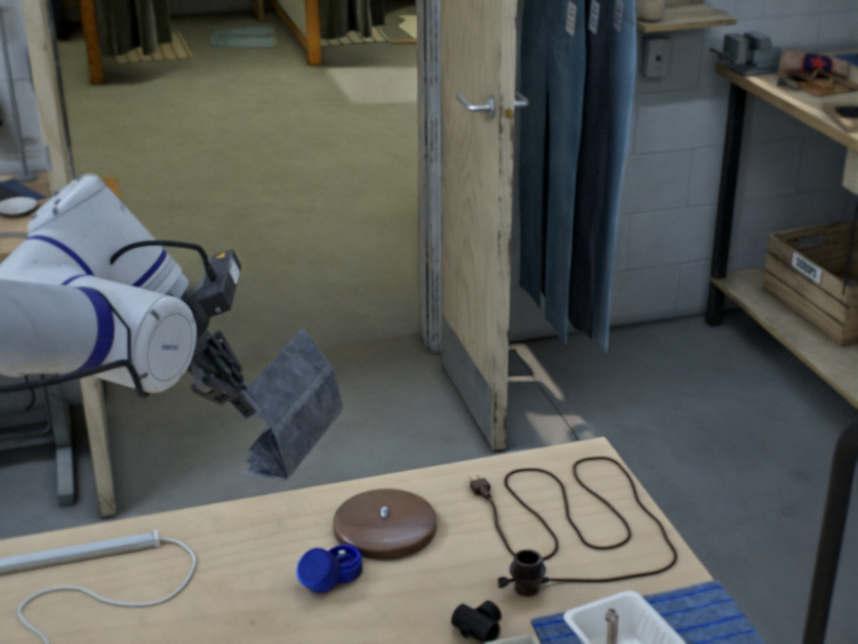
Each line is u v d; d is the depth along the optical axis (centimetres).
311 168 554.5
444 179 359.9
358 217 503.1
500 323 330.1
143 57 720.2
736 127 384.0
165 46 742.4
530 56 348.2
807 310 378.2
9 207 312.9
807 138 405.3
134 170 553.8
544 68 337.5
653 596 163.4
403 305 431.6
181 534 176.7
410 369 391.3
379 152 572.7
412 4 836.4
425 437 356.0
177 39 755.9
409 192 527.4
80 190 134.8
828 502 95.9
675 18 355.4
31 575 168.8
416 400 374.4
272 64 706.8
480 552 172.6
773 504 325.8
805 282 376.9
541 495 184.6
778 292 391.7
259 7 792.0
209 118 619.5
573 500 183.4
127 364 119.0
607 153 341.0
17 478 339.0
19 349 109.4
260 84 671.6
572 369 390.6
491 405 343.6
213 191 530.2
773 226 416.9
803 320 380.6
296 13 730.0
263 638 157.3
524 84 355.2
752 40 366.1
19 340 108.9
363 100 644.4
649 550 172.7
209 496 330.9
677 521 319.5
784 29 385.1
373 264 462.3
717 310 413.0
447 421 363.6
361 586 166.3
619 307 413.5
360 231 490.2
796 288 381.9
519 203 374.4
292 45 743.7
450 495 184.8
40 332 111.0
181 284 141.8
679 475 338.0
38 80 269.0
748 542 311.5
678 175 397.5
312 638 157.3
